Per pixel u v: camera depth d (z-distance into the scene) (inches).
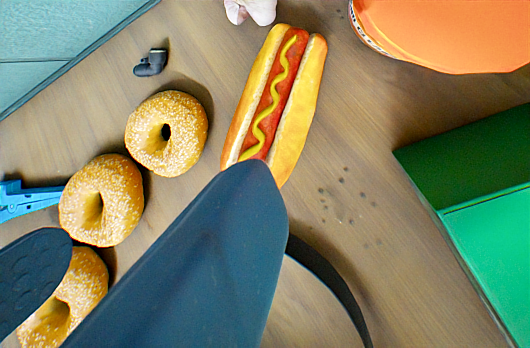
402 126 7.02
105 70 9.99
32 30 7.68
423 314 5.97
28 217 9.23
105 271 7.77
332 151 7.29
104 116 9.48
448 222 4.22
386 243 6.47
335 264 6.63
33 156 9.83
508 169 4.53
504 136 5.48
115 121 9.31
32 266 2.15
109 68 9.96
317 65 6.41
